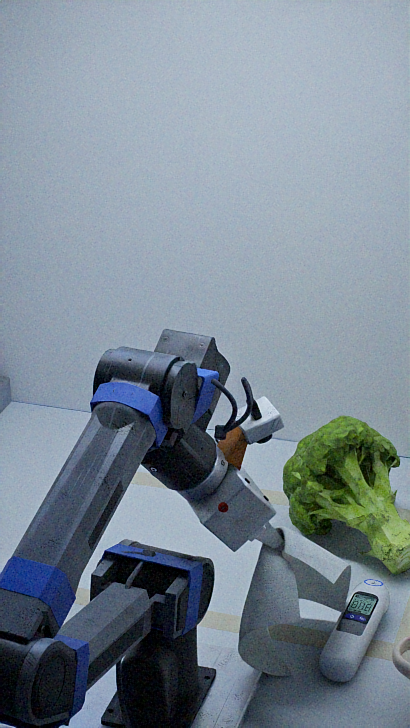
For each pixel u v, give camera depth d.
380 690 1.403
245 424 1.299
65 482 1.141
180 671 1.342
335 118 1.625
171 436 1.235
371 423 1.780
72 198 1.769
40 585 1.074
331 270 1.707
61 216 1.785
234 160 1.684
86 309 1.832
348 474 1.571
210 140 1.682
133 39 1.656
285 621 1.335
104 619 1.206
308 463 1.563
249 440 1.297
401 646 1.371
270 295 1.746
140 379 1.196
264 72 1.626
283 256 1.718
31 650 1.037
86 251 1.796
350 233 1.680
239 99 1.649
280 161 1.667
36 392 1.911
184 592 1.272
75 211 1.776
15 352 1.893
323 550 1.378
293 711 1.379
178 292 1.782
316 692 1.402
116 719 1.343
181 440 1.260
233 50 1.626
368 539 1.568
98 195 1.757
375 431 1.624
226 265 1.746
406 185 1.634
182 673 1.344
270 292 1.744
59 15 1.670
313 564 1.351
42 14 1.676
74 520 1.113
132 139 1.711
